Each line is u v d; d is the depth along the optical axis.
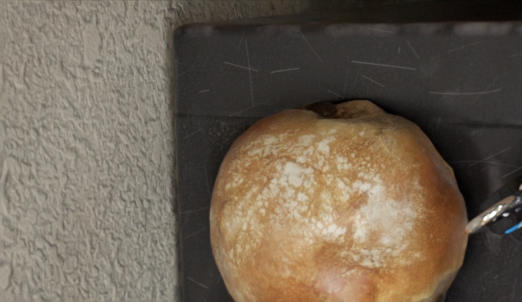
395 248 0.430
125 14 0.574
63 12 0.536
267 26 0.511
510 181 0.415
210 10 0.635
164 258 0.596
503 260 0.459
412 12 0.576
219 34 0.521
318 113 0.475
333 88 0.494
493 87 0.459
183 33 0.530
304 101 0.501
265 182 0.445
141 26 0.585
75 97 0.542
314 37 0.497
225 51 0.519
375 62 0.484
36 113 0.520
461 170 0.467
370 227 0.428
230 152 0.472
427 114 0.473
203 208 0.528
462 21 0.470
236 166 0.459
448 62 0.468
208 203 0.527
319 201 0.432
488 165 0.461
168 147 0.601
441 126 0.471
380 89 0.483
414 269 0.434
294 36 0.502
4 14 0.504
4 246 0.500
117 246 0.565
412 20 0.491
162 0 0.600
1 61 0.502
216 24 0.527
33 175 0.517
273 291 0.440
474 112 0.463
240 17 0.660
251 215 0.445
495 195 0.418
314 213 0.431
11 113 0.506
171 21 0.606
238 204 0.450
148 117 0.588
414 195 0.434
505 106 0.457
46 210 0.523
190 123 0.530
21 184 0.510
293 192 0.436
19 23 0.512
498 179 0.459
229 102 0.519
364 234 0.429
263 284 0.442
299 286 0.435
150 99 0.590
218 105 0.522
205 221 0.528
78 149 0.543
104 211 0.557
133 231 0.575
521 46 0.453
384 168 0.436
